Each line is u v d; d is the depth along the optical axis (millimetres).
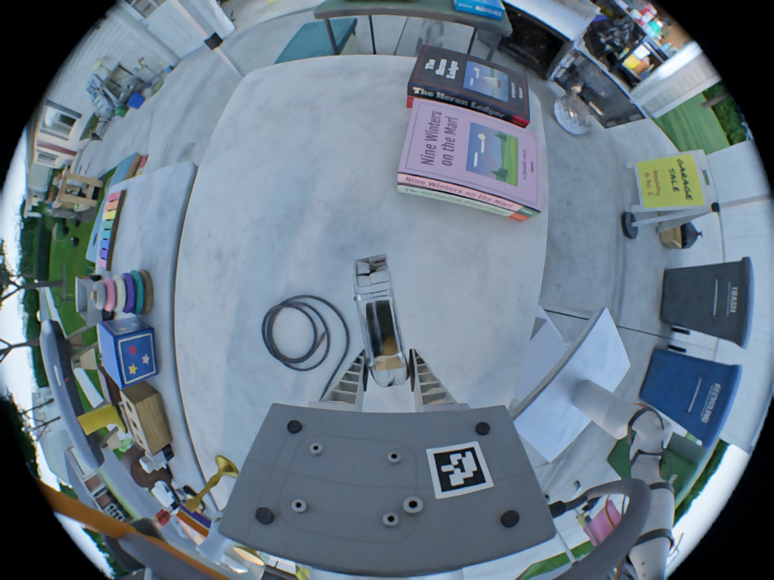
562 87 850
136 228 377
